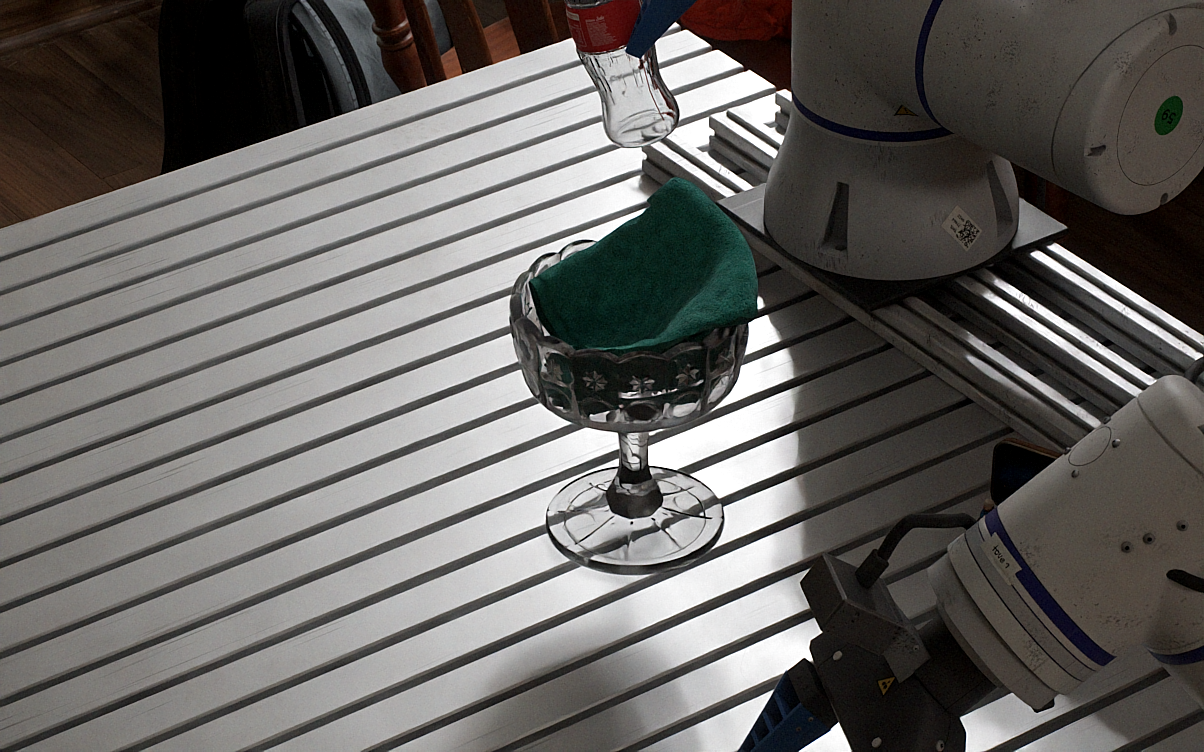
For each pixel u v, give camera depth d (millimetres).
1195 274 4260
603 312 2420
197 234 2847
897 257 2683
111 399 2651
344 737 2300
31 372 2679
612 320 2417
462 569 2453
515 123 2991
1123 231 4349
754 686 2335
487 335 2711
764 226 2766
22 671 2367
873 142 2655
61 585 2454
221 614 2423
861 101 2639
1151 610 1803
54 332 2727
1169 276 4257
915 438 2577
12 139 4611
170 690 2346
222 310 2748
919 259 2685
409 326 2725
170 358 2691
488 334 2711
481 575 2446
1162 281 4248
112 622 2410
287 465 2566
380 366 2675
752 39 3878
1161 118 2485
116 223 2865
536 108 3018
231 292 2770
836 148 2672
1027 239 2740
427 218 2860
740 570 2444
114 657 2384
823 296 2741
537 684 2353
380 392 2645
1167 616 1806
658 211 2404
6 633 2403
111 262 2813
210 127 4161
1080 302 2705
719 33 3782
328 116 3973
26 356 2707
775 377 2650
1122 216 4379
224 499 2531
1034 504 1812
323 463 2567
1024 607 1797
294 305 2752
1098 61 2442
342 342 2705
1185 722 2300
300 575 2451
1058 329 2643
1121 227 4357
